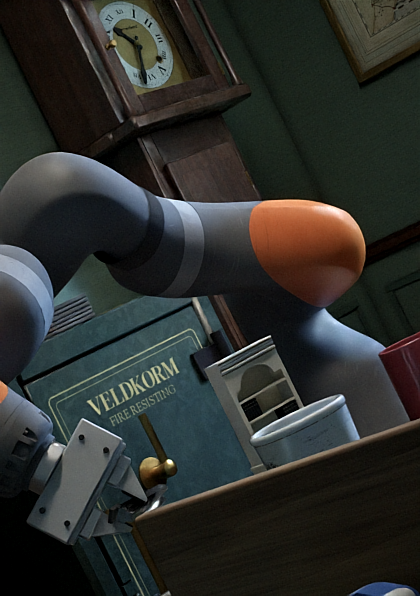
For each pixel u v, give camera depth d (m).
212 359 2.757
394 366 1.645
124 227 1.702
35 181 1.646
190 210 1.819
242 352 1.432
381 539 0.754
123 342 2.623
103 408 2.534
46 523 1.338
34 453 1.342
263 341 1.453
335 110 4.005
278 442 1.215
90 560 2.392
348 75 3.939
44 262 1.670
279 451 1.218
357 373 1.902
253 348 1.443
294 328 1.964
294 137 4.130
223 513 0.829
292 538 0.798
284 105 4.117
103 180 1.676
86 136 3.374
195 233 1.798
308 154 4.116
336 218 1.892
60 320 2.871
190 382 2.705
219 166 3.487
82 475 1.352
